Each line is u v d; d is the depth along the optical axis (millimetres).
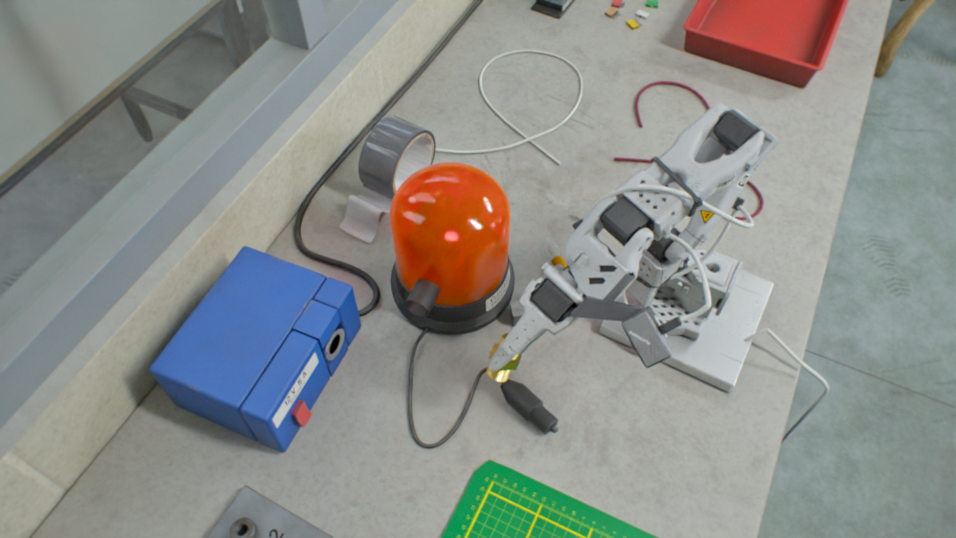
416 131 825
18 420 606
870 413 1744
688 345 746
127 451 696
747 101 990
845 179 905
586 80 1015
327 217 868
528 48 1057
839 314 1910
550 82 1013
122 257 659
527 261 830
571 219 867
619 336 758
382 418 717
